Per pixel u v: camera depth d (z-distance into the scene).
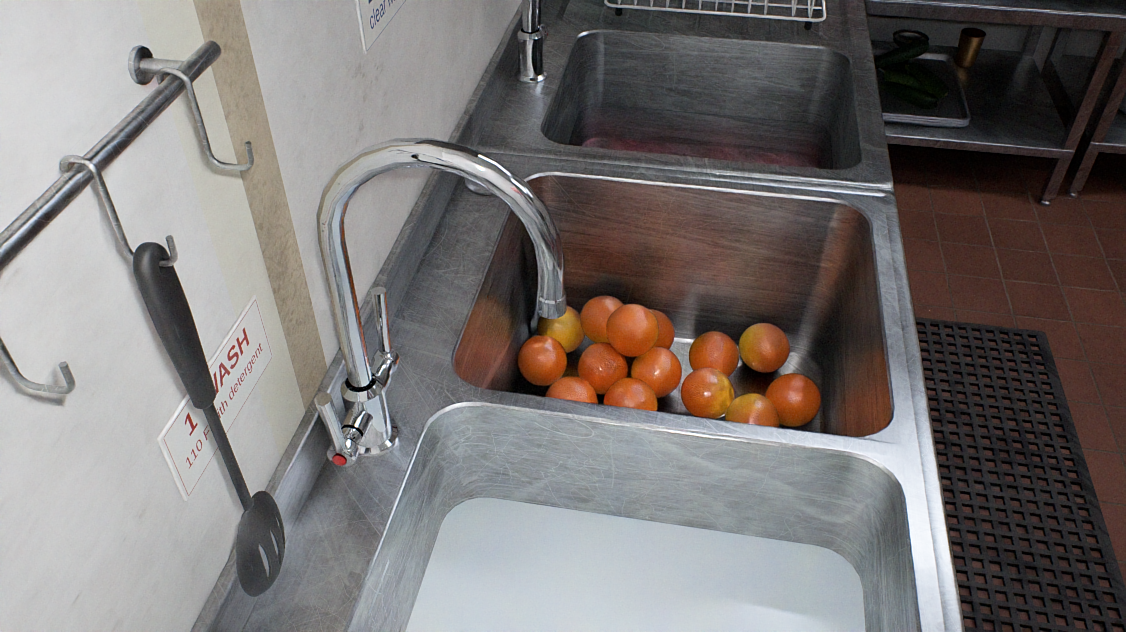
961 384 2.259
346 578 0.825
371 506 0.884
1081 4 2.446
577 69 1.692
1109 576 1.844
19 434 0.511
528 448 1.015
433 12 1.151
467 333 1.092
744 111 1.730
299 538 0.857
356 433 0.877
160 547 0.669
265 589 0.702
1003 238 2.706
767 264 1.355
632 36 1.678
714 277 1.387
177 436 0.667
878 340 1.085
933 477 0.907
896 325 1.077
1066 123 3.205
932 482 0.903
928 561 0.837
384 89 1.012
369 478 0.909
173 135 0.624
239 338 0.742
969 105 2.894
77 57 0.521
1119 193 2.881
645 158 1.352
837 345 1.327
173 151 0.626
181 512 0.692
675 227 1.344
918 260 2.628
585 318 1.380
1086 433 2.140
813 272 1.350
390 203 1.076
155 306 0.520
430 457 0.986
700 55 1.678
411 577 0.956
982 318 2.441
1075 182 2.820
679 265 1.385
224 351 0.720
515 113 1.452
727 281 1.387
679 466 0.989
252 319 0.760
